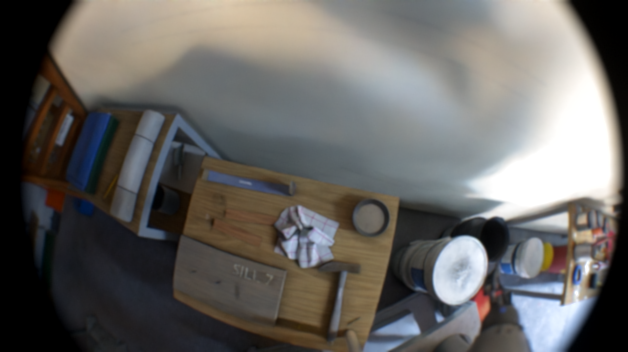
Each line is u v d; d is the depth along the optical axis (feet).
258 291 2.364
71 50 1.278
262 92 2.108
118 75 1.936
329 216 2.746
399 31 1.130
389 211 2.753
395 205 2.773
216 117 2.819
